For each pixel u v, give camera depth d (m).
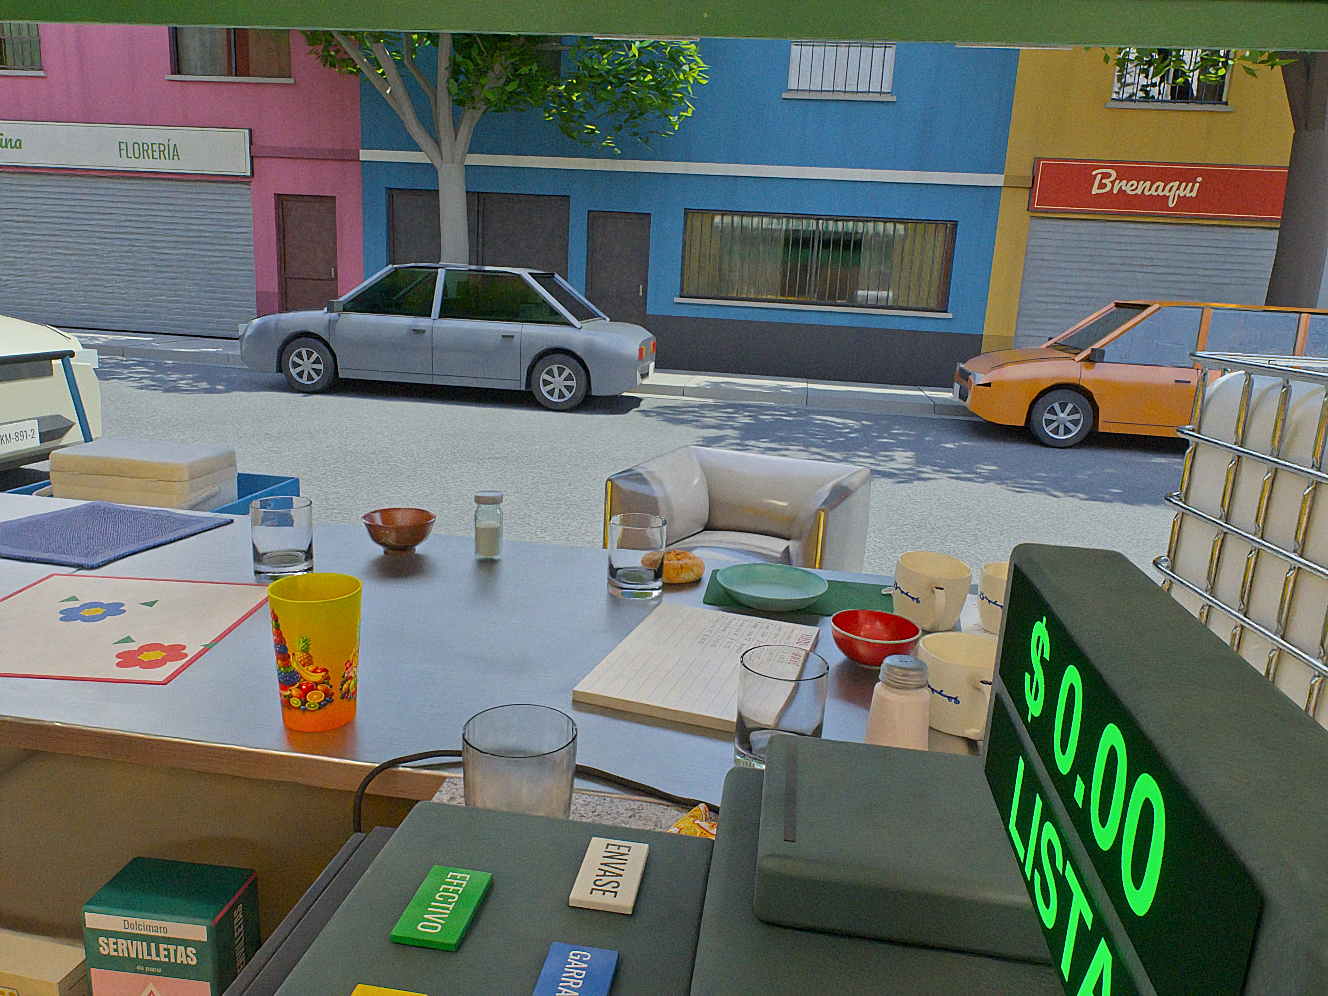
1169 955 0.158
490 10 1.547
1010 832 0.264
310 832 1.400
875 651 1.014
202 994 1.009
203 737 0.823
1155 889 0.166
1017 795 0.260
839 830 0.382
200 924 0.989
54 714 0.849
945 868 0.360
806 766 0.430
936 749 0.872
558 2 1.529
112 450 2.620
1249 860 0.138
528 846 0.485
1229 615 2.514
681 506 3.094
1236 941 0.137
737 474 3.287
